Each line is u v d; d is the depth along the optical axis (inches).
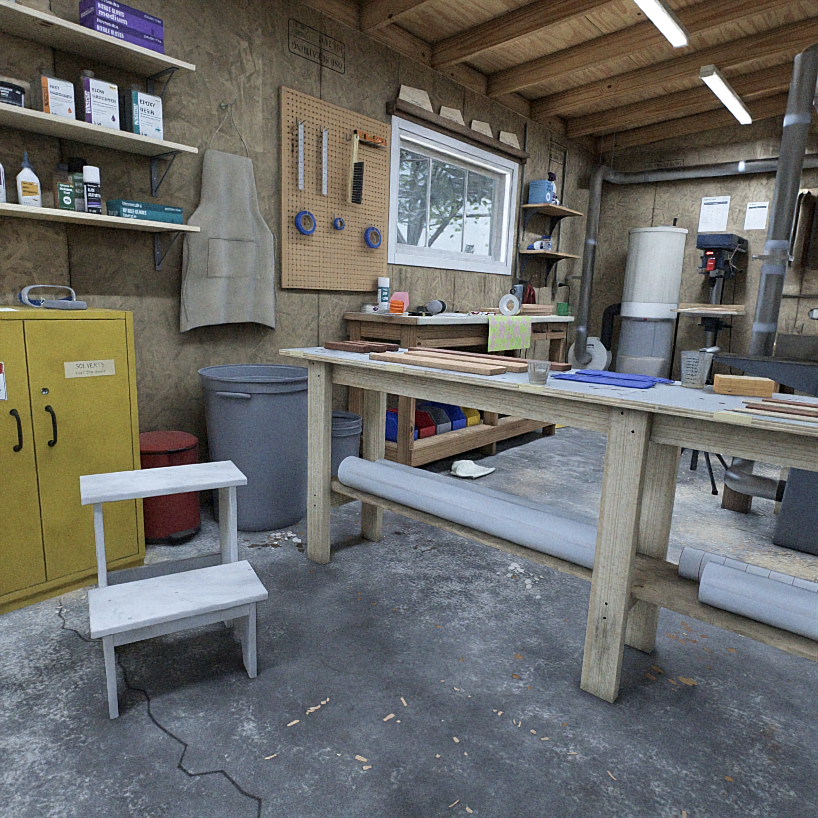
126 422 78.17
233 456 94.28
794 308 183.74
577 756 52.25
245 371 108.03
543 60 145.80
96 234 87.80
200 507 107.19
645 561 65.01
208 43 96.28
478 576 85.10
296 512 101.03
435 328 122.07
